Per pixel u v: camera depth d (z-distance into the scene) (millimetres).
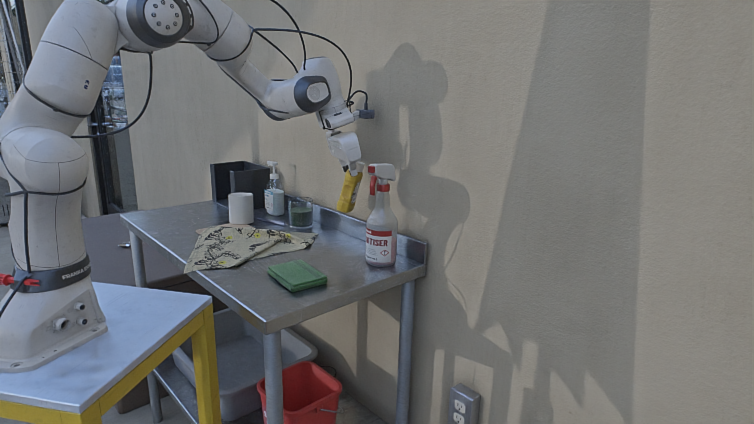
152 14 847
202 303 1049
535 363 1111
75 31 821
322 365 1814
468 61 1107
